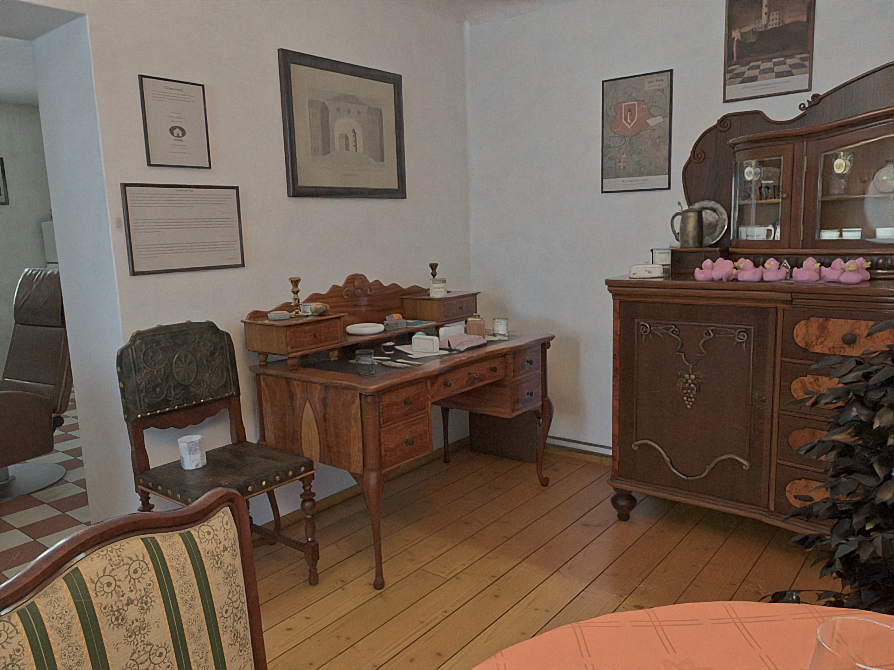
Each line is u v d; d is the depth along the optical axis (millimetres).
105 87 2298
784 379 2420
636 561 2606
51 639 808
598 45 3335
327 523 3038
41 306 3744
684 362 2644
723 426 2596
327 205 3099
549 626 2206
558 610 2295
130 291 2416
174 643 933
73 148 2422
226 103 2659
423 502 3234
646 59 3202
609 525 2922
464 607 2332
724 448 2606
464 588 2454
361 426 2393
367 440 2376
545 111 3563
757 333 2475
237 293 2761
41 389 3685
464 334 3091
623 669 803
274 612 2341
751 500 2575
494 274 3912
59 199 2550
